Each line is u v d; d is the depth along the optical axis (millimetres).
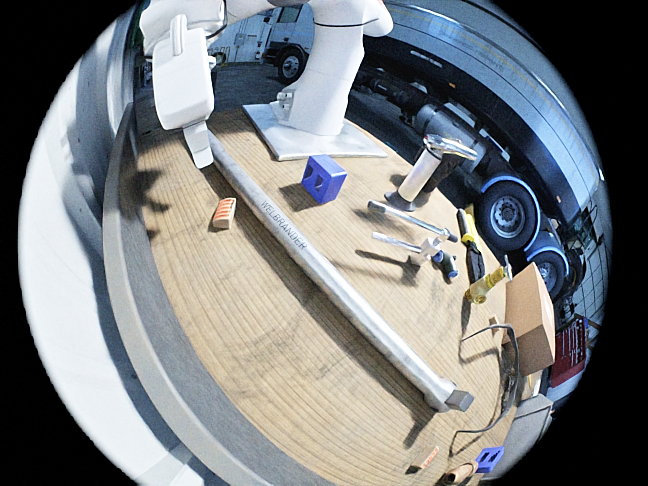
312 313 194
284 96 389
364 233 279
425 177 287
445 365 189
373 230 288
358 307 178
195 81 69
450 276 277
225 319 166
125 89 265
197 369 105
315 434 121
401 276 253
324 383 155
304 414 132
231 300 178
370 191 345
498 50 652
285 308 190
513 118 1209
